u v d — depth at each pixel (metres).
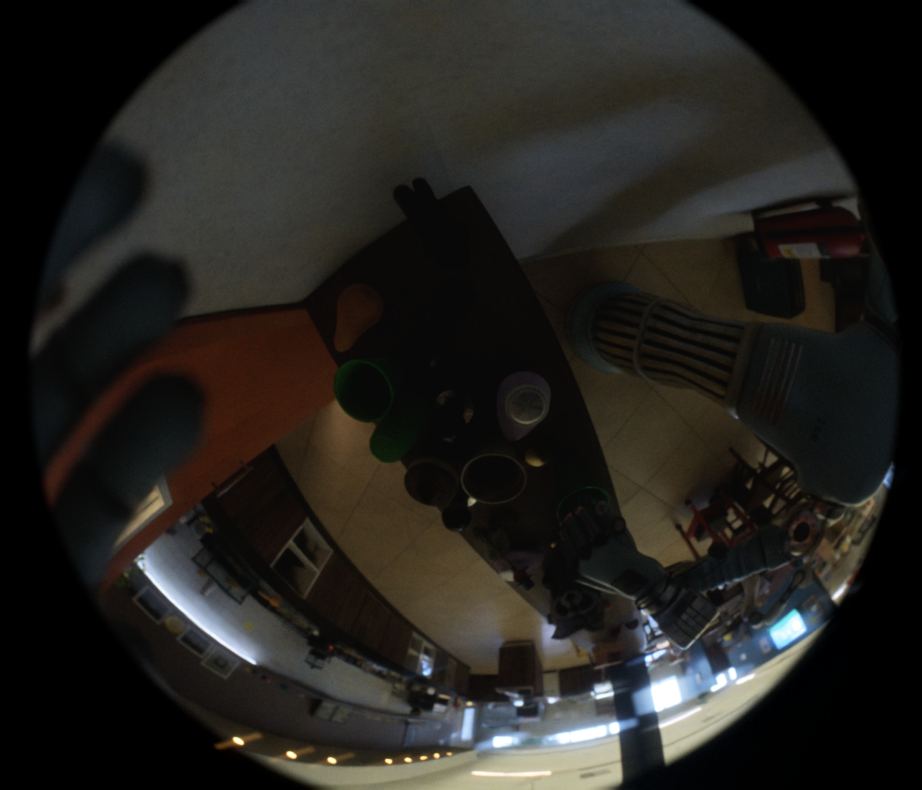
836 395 0.097
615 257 1.189
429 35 0.059
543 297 1.311
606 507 0.249
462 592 2.200
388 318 0.378
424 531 1.913
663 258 1.139
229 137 0.064
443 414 0.327
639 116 0.141
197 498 0.431
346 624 1.669
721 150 0.153
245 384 0.470
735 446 1.400
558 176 0.314
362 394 0.352
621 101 0.123
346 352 0.402
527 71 0.099
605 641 0.720
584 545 0.239
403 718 1.517
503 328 0.365
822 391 0.126
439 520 1.849
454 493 0.368
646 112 0.130
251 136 0.075
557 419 0.396
